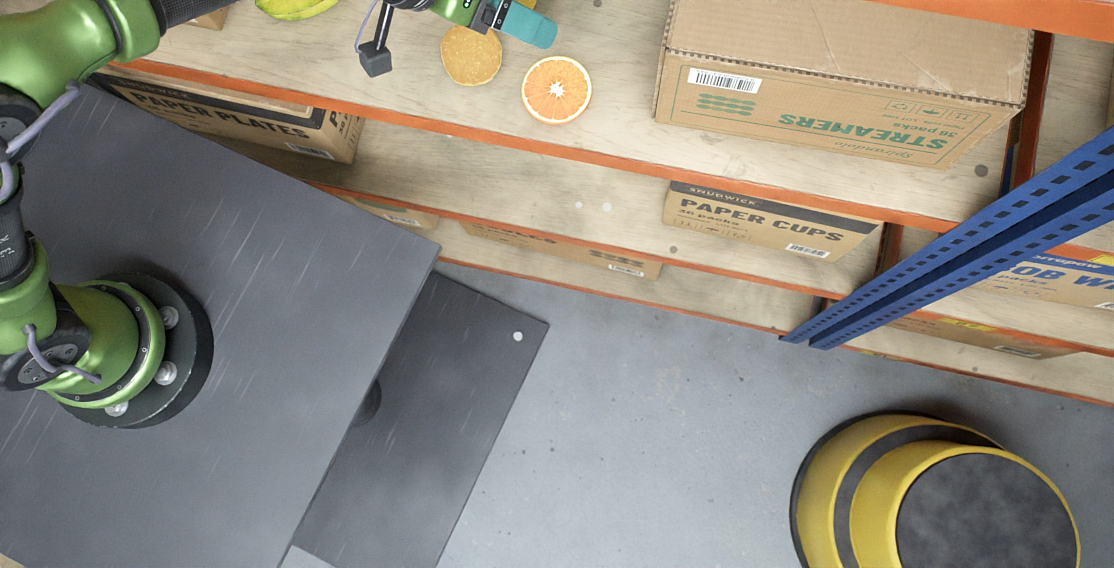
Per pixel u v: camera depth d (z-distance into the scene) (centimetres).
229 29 104.2
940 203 94.8
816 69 79.9
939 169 95.0
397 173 145.9
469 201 144.2
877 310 141.3
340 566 186.1
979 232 94.7
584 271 185.4
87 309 91.1
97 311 91.7
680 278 183.7
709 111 92.4
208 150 110.1
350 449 190.4
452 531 186.1
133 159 110.5
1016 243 95.4
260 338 105.2
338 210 107.5
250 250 107.3
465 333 193.4
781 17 81.1
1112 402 173.7
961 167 95.3
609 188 142.9
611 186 143.0
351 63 102.4
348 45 102.8
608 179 143.2
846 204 96.3
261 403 103.7
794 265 138.6
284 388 103.9
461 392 191.1
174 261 107.7
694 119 95.3
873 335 178.9
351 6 103.7
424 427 190.2
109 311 92.7
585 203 142.8
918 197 95.0
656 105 95.2
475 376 191.5
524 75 100.7
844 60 79.9
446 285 195.7
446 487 187.5
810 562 176.5
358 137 146.7
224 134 147.2
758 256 139.2
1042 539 141.1
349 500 188.4
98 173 110.5
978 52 79.2
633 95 99.4
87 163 110.8
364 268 105.9
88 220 109.4
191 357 100.6
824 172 96.2
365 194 145.8
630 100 99.3
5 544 102.7
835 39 80.3
